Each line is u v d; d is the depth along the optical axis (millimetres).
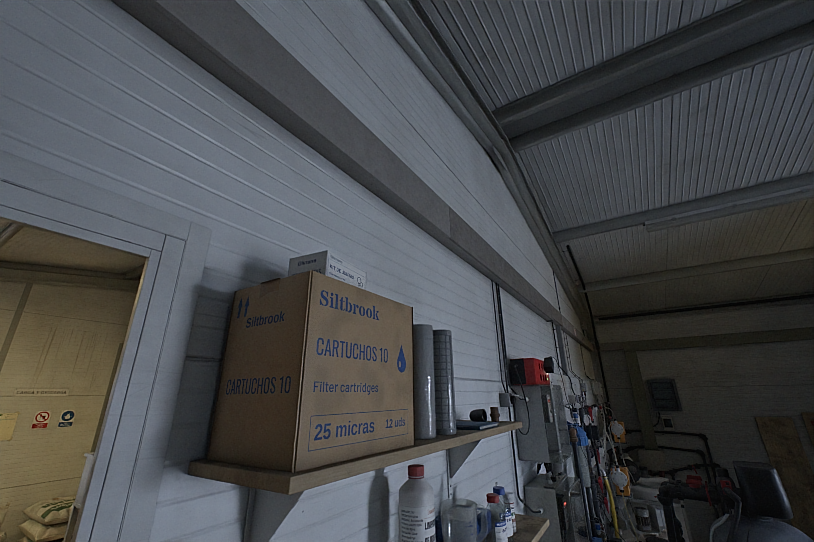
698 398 4815
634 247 3832
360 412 550
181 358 541
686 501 4594
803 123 2352
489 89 2155
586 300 4832
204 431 550
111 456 449
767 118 2338
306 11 984
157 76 595
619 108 2229
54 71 477
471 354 1511
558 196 3172
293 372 481
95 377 4809
